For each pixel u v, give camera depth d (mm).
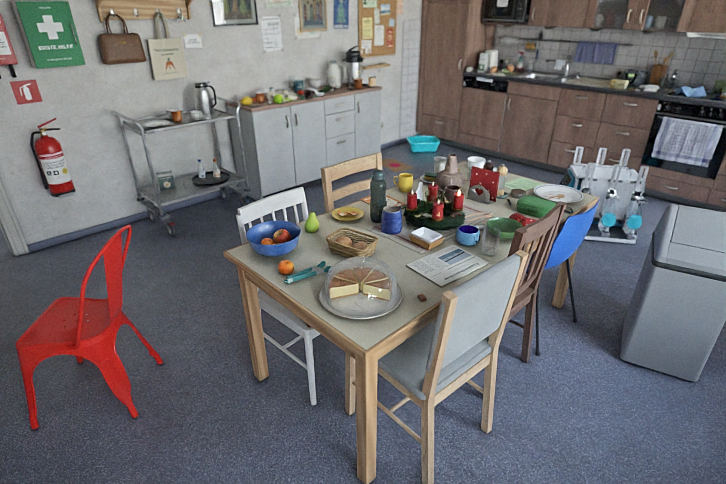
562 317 2753
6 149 3168
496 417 2098
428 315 1602
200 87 3723
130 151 3739
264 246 1826
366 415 1610
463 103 5496
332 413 2120
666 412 2121
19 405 2165
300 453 1934
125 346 2531
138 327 2677
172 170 4038
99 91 3440
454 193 2181
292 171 4391
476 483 1813
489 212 2324
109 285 1901
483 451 1940
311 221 2096
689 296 2112
